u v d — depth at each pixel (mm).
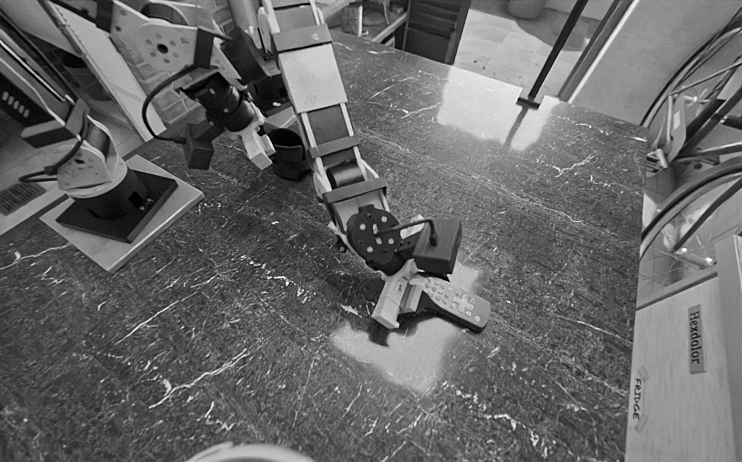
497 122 768
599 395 421
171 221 558
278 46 372
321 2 1366
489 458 378
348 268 522
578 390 424
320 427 391
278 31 376
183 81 410
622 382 431
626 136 750
